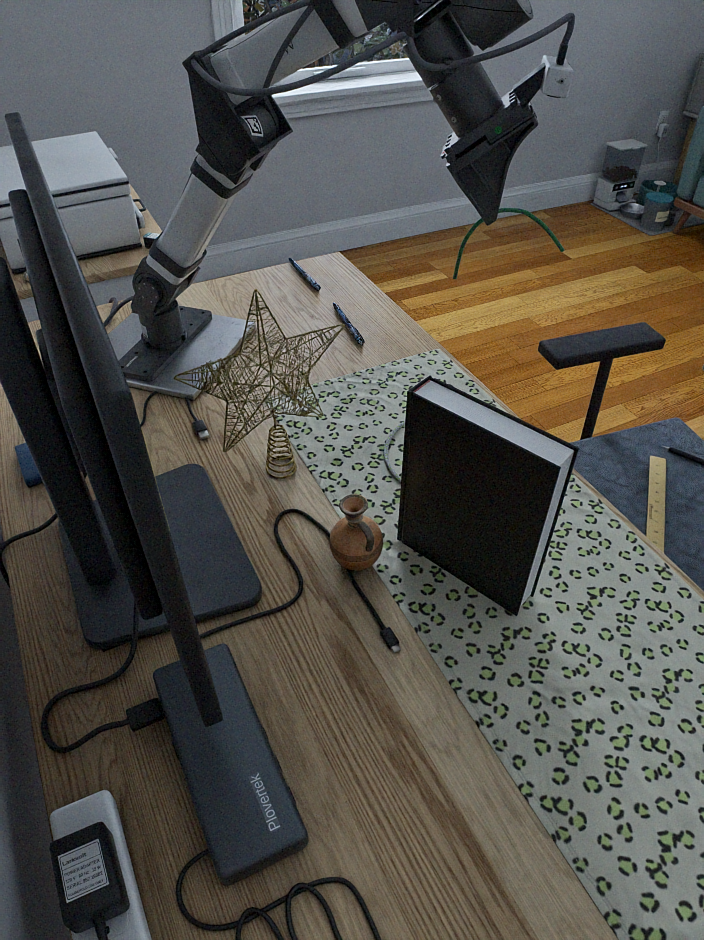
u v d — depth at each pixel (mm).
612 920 486
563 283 2785
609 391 2225
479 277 2816
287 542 765
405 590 715
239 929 478
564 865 516
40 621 684
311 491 826
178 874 511
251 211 2704
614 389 2233
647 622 684
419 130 2810
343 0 622
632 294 2722
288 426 916
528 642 668
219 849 499
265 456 873
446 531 695
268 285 1216
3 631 773
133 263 1593
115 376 307
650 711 612
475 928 484
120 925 457
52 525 783
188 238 877
